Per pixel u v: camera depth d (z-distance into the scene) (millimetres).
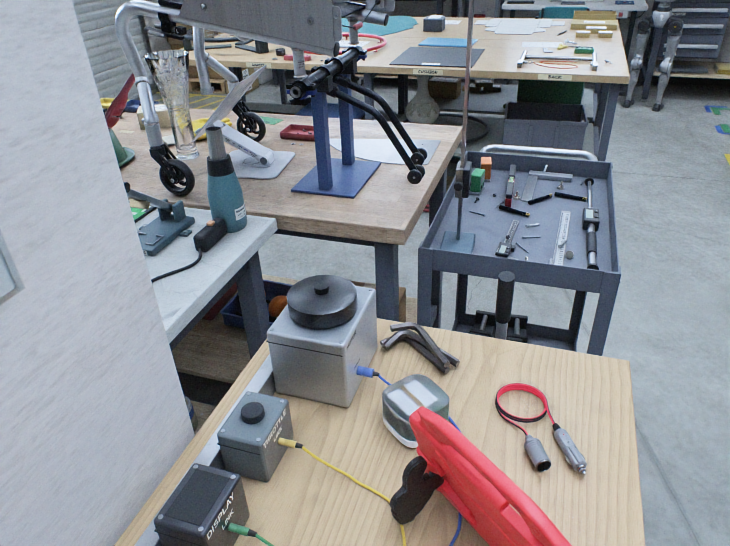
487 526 650
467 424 882
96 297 659
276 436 805
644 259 2870
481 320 2166
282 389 942
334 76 1495
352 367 904
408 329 1085
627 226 3164
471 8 1153
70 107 587
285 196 1516
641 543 710
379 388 955
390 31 3663
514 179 1750
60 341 617
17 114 531
